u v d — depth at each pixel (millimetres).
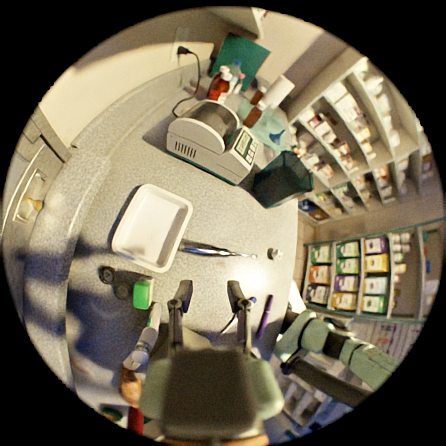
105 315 163
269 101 545
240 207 328
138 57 100
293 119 603
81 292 151
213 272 270
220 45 308
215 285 266
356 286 888
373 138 535
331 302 1051
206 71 421
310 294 1359
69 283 141
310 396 539
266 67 456
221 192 315
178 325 66
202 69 368
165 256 237
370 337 564
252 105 496
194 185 291
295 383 822
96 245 186
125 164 234
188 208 251
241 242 310
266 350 276
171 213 257
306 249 1752
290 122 632
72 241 111
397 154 363
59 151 80
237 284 122
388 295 605
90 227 185
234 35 197
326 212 1475
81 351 105
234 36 202
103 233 196
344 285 995
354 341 133
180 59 214
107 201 208
